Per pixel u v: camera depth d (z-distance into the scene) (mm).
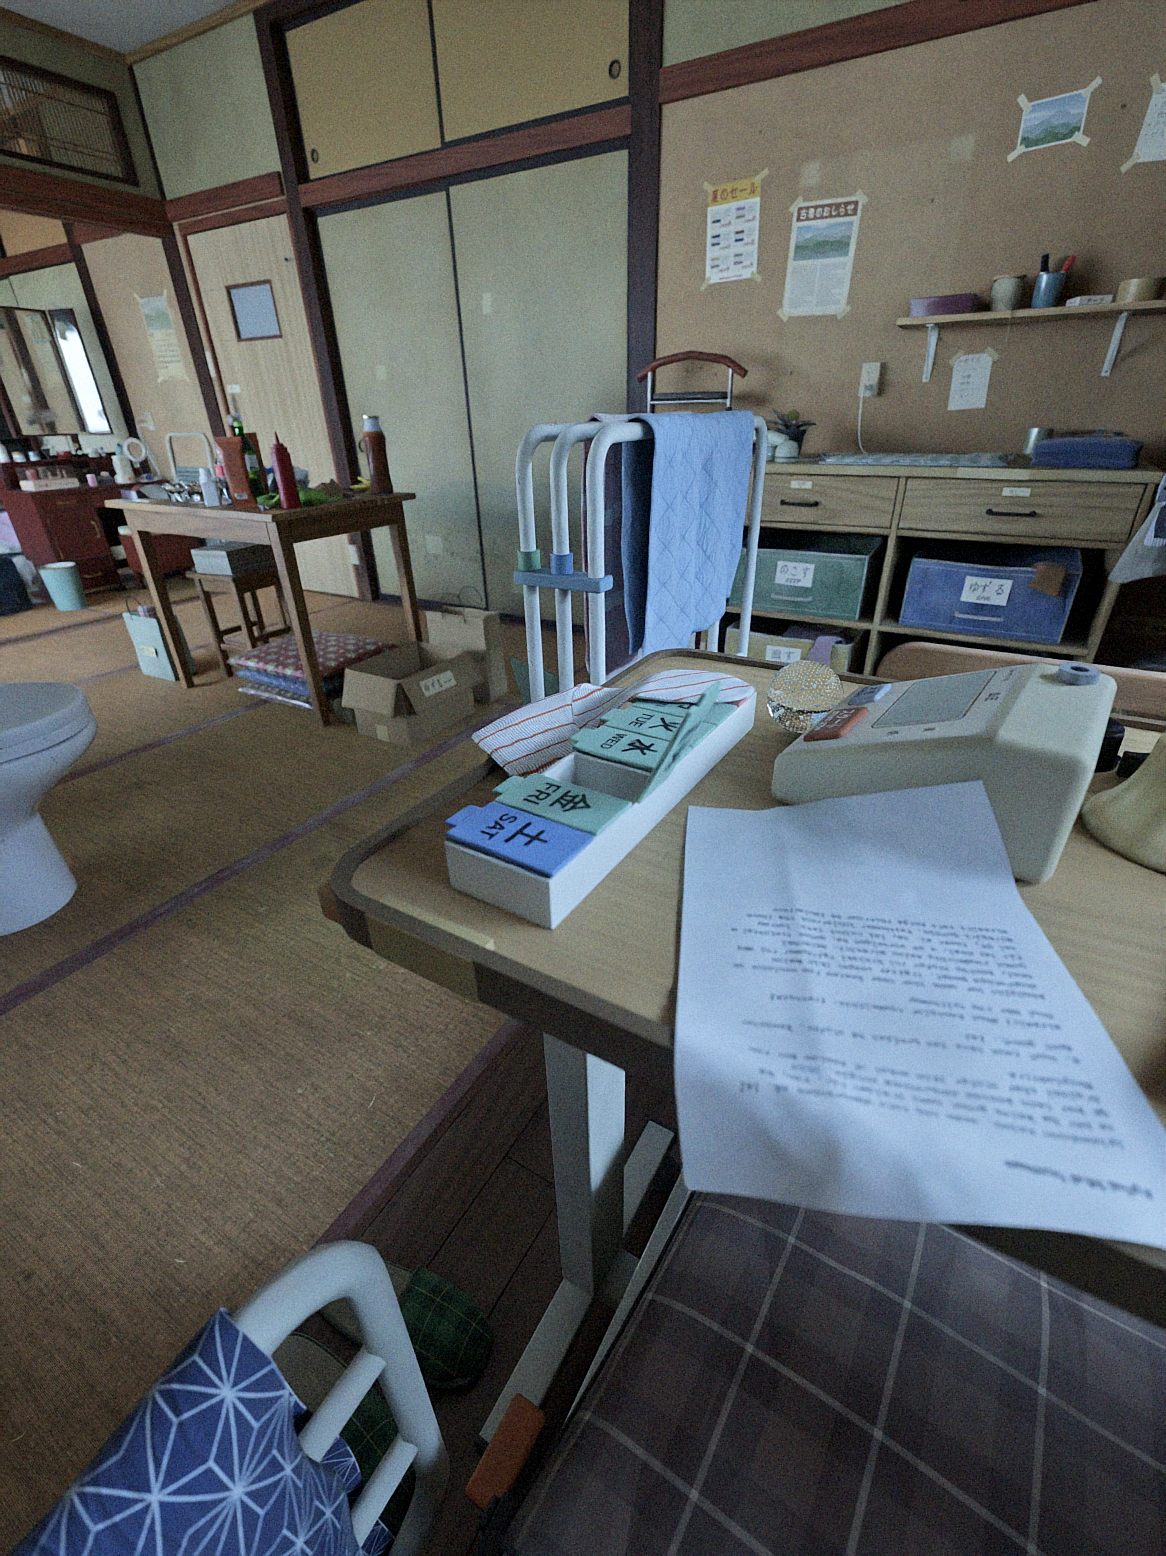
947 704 345
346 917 302
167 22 2859
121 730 2329
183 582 4381
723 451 936
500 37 2342
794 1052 226
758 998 249
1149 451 1959
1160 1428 351
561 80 2306
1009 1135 199
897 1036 233
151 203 3309
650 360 2531
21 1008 1238
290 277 3198
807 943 273
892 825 329
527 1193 930
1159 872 312
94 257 3795
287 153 2912
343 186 2848
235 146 3039
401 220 2844
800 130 2042
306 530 2083
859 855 327
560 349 2706
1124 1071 220
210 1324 256
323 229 3047
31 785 1299
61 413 4004
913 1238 434
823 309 2203
